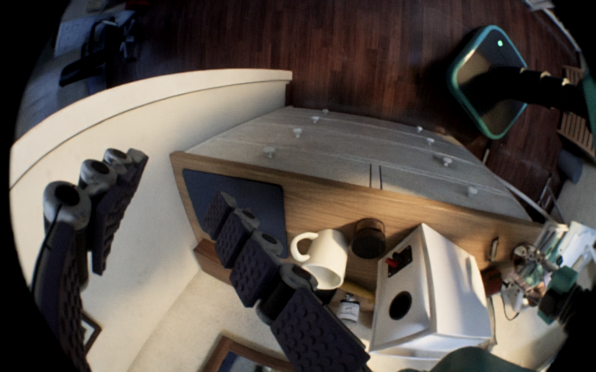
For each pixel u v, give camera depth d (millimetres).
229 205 98
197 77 443
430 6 627
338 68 1000
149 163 376
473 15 532
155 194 410
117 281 265
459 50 646
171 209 475
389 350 195
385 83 968
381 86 983
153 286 393
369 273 423
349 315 453
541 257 128
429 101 932
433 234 305
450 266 251
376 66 934
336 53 958
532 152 745
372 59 920
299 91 1130
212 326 439
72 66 428
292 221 404
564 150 513
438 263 244
